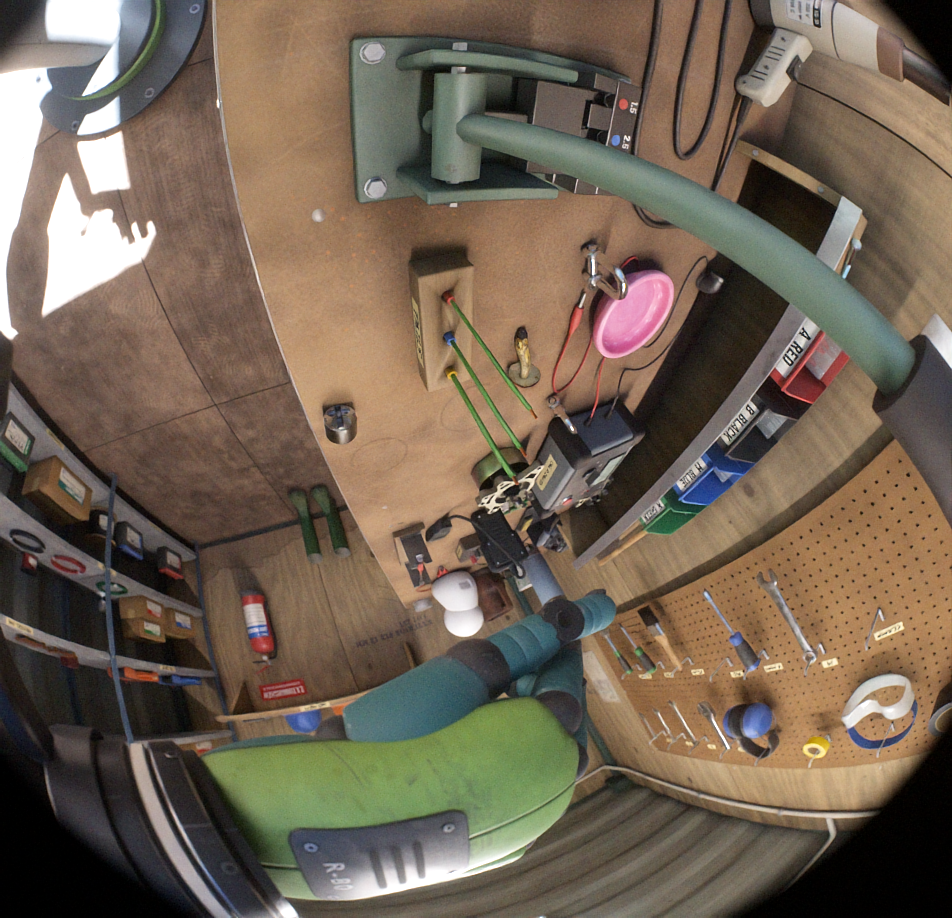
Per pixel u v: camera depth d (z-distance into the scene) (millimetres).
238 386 1272
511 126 115
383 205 218
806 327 266
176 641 1456
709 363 556
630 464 843
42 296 571
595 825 788
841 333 53
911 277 167
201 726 1133
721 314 502
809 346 268
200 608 1646
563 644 103
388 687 75
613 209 291
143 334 911
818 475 372
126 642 1077
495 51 147
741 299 455
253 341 1169
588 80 155
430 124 148
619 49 165
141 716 828
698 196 74
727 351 511
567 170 106
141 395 1055
